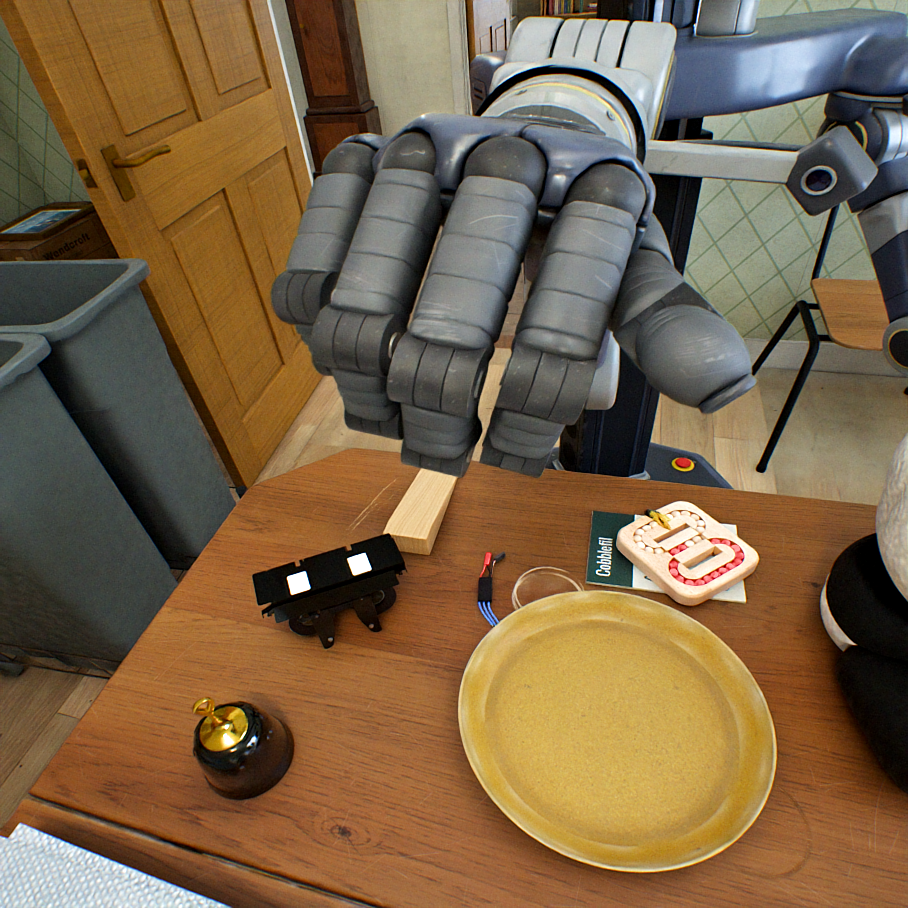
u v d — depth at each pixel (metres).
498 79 0.224
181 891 0.406
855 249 1.747
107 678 1.261
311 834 0.464
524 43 0.253
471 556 0.663
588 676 0.538
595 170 0.122
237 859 0.456
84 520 1.016
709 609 0.586
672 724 0.500
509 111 0.199
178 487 1.278
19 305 1.221
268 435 1.909
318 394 2.193
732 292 1.936
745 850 0.432
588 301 0.117
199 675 0.578
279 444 1.992
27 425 0.886
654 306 0.116
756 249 1.820
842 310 1.523
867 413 1.859
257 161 1.696
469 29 3.573
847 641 0.491
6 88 2.048
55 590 0.998
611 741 0.494
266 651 0.593
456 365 0.115
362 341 0.124
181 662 0.591
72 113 1.087
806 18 0.738
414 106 3.871
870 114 0.723
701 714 0.504
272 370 1.918
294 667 0.577
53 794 0.503
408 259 0.127
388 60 3.711
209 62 1.459
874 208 0.765
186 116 1.404
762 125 1.585
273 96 1.741
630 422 1.254
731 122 1.598
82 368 1.000
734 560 0.603
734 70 0.662
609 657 0.550
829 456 1.731
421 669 0.565
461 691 0.514
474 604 0.615
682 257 1.003
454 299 0.117
